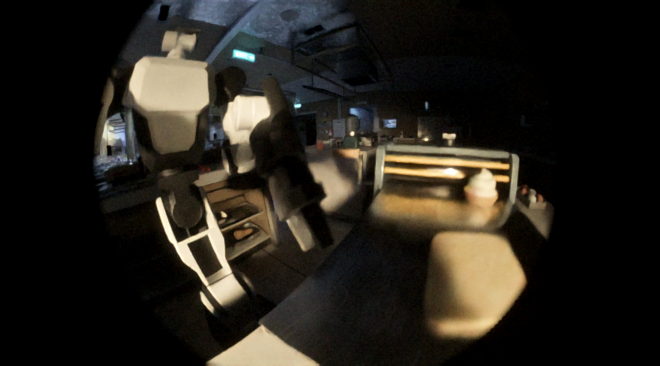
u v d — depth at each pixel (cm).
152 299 35.9
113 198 30.0
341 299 10.2
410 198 29.5
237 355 7.4
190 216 32.9
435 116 446.4
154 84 18.9
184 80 25.9
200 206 36.3
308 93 539.9
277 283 100.3
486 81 240.1
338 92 542.8
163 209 27.1
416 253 14.5
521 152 131.3
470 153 27.5
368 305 9.3
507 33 61.0
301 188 18.8
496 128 256.6
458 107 374.9
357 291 11.0
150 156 22.2
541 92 78.6
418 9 98.4
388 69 301.3
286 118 24.5
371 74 246.2
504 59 112.3
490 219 15.9
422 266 12.4
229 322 29.6
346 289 11.3
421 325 6.1
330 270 13.8
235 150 43.7
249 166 41.6
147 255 49.4
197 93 30.1
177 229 89.0
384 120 458.6
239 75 45.4
